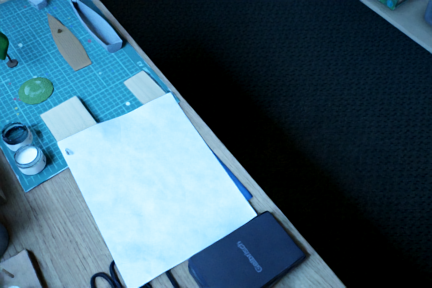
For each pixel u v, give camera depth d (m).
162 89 0.770
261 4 2.004
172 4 2.001
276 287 0.585
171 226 0.630
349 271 1.331
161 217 0.638
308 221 1.419
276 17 1.957
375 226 1.411
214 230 0.628
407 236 1.393
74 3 0.872
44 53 0.817
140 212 0.643
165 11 1.975
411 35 1.570
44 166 0.675
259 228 0.606
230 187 0.664
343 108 1.675
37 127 0.724
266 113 1.660
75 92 0.765
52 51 0.819
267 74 1.769
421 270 1.333
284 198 1.464
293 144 1.583
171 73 1.769
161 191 0.661
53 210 0.645
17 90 0.767
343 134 1.609
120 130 0.717
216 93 1.713
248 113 1.660
